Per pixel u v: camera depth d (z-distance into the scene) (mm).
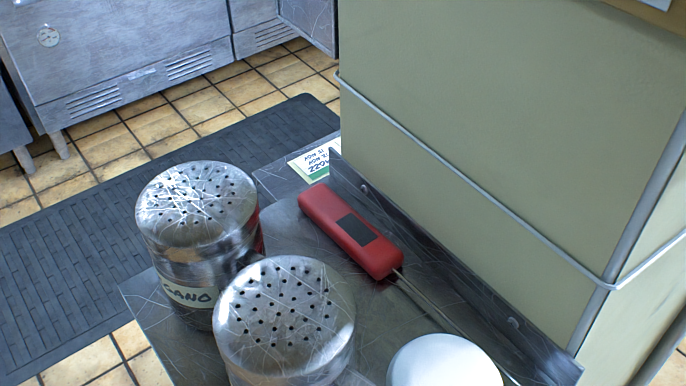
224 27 2168
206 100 2396
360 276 425
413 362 309
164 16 1999
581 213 287
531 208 315
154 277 428
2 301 1705
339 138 688
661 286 395
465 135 333
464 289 404
